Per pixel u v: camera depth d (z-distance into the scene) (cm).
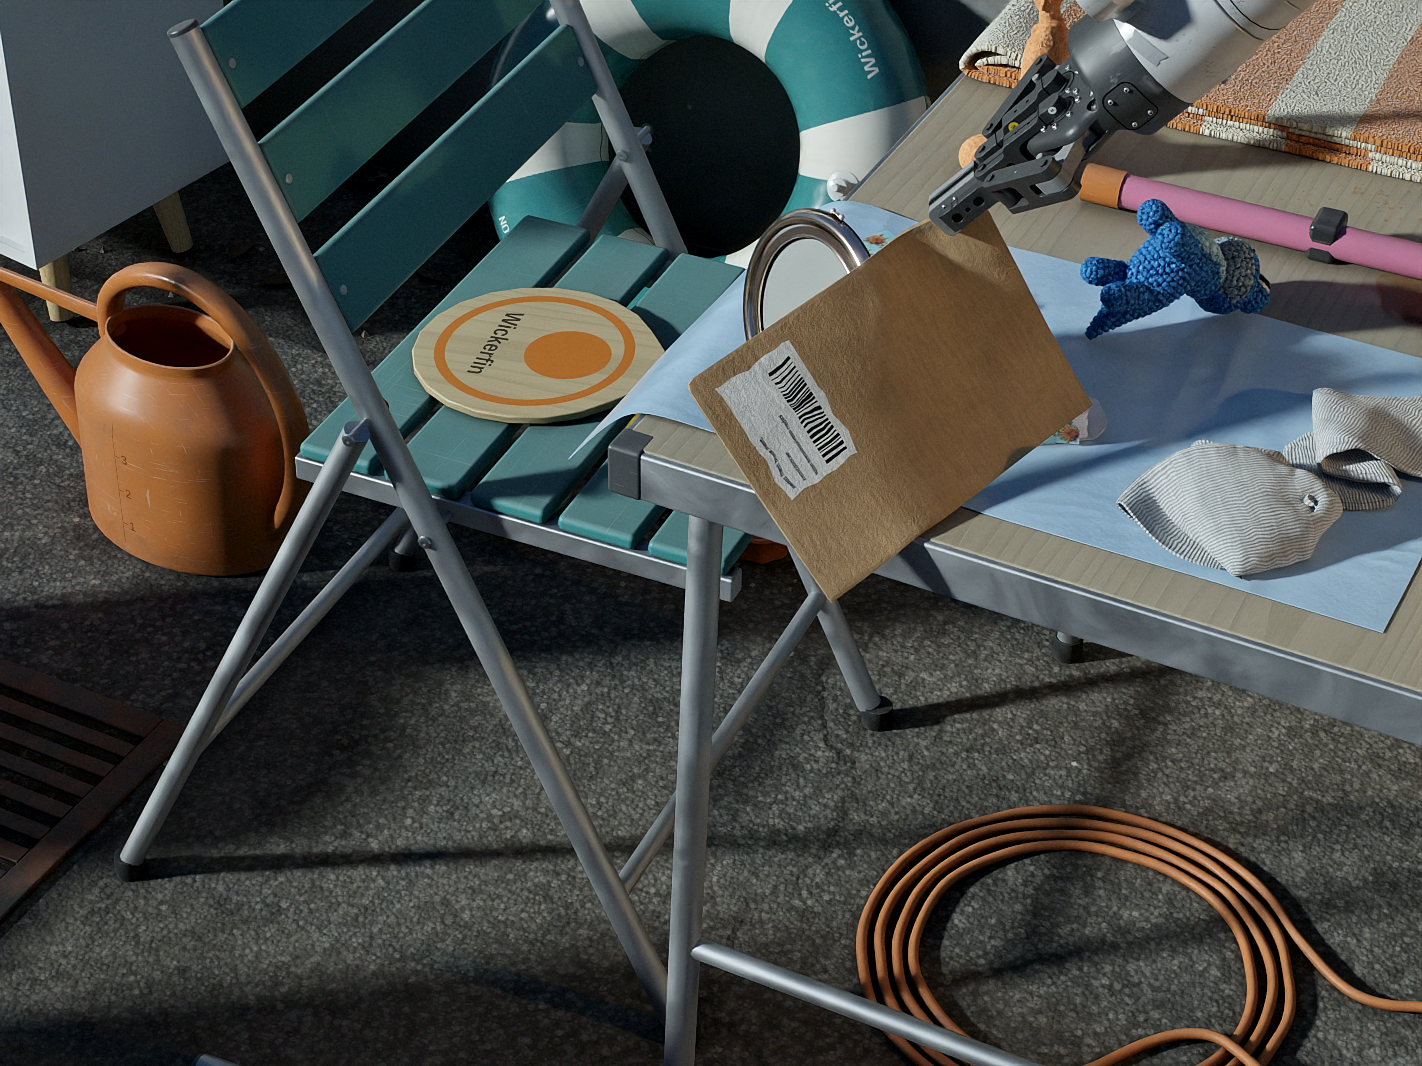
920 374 162.2
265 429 263.4
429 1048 222.7
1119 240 187.0
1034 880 238.6
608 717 254.8
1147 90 152.0
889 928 233.9
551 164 293.8
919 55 293.2
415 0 316.1
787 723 254.4
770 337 159.3
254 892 236.4
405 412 212.0
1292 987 227.9
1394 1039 224.7
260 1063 221.2
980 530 161.3
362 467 207.1
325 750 250.7
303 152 195.7
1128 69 151.6
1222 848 242.1
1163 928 234.3
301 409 259.4
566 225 234.0
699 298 225.2
